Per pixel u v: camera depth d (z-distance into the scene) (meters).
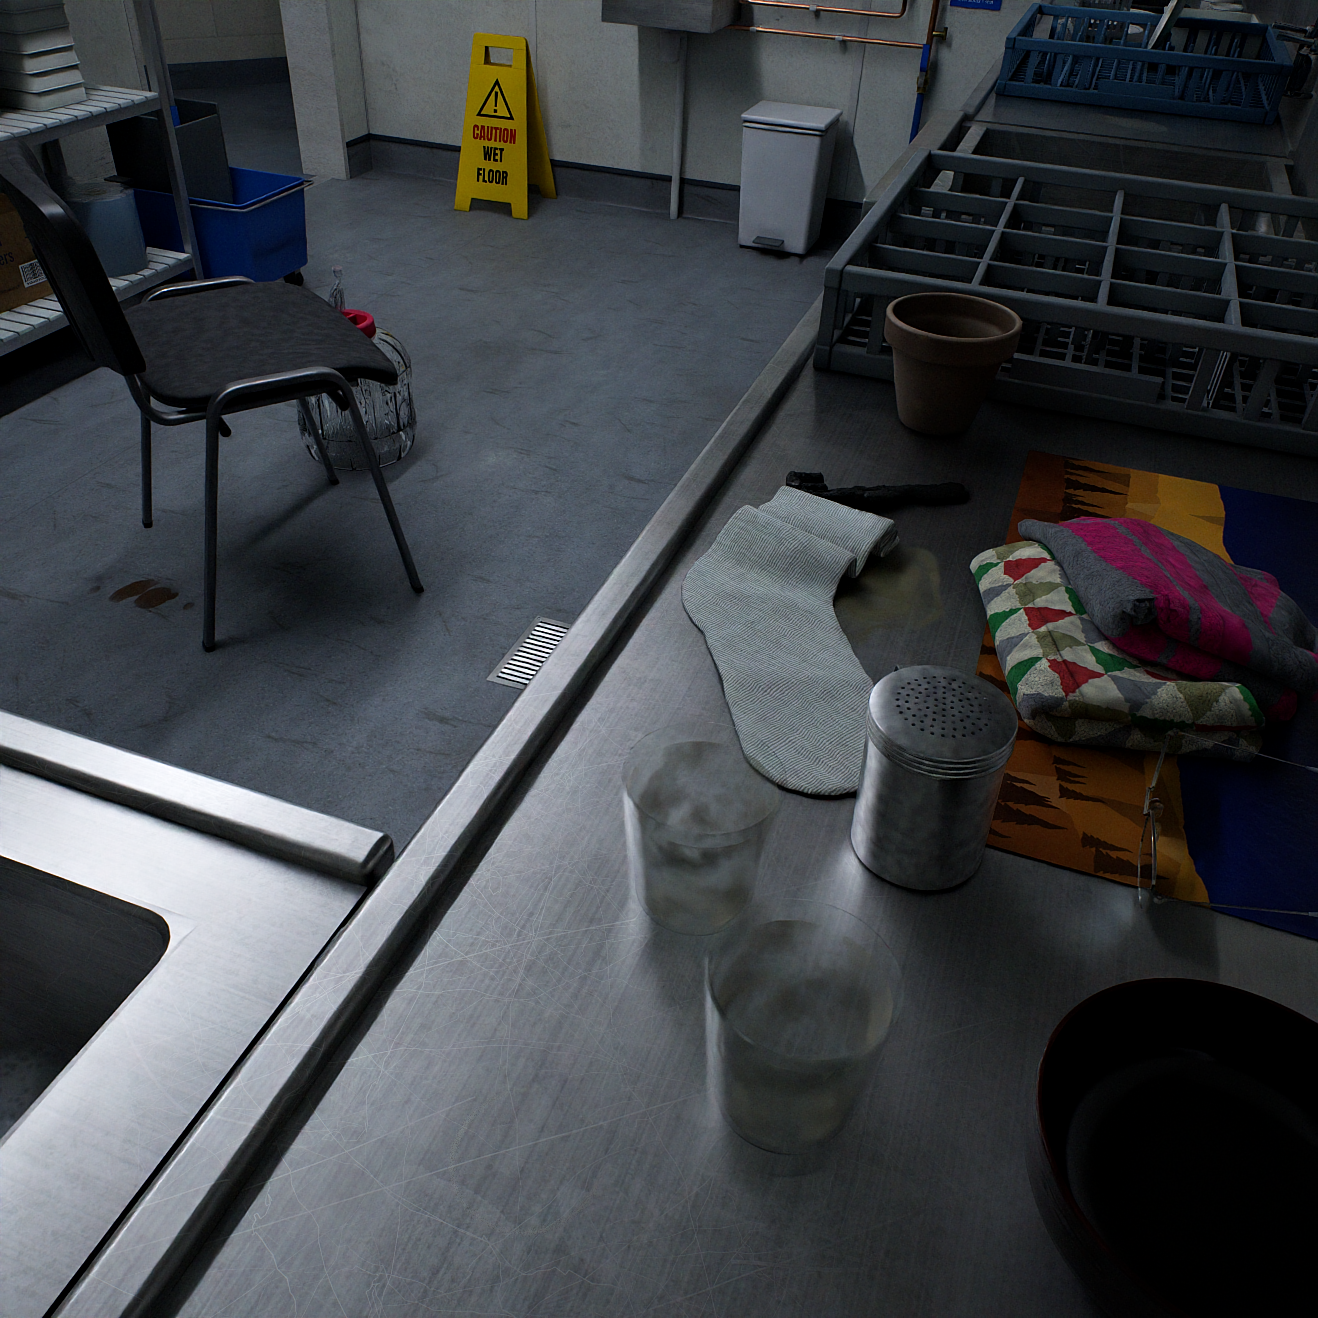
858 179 4.088
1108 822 0.634
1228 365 1.008
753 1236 0.446
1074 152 1.957
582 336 3.394
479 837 0.606
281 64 5.937
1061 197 1.998
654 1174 0.465
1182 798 0.651
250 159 4.787
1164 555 0.751
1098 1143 0.466
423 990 0.531
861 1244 0.445
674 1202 0.456
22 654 2.094
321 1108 0.482
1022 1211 0.458
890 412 1.048
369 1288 0.426
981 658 0.751
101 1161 0.461
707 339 3.412
